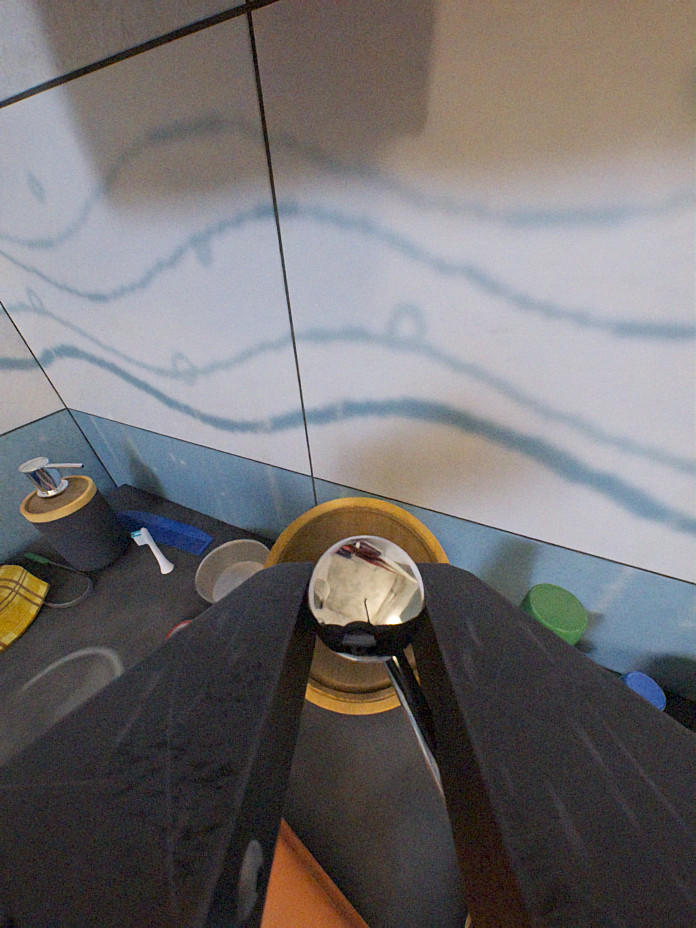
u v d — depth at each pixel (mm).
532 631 62
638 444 185
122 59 187
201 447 390
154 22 169
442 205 162
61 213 274
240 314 254
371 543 74
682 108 116
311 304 224
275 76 161
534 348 181
